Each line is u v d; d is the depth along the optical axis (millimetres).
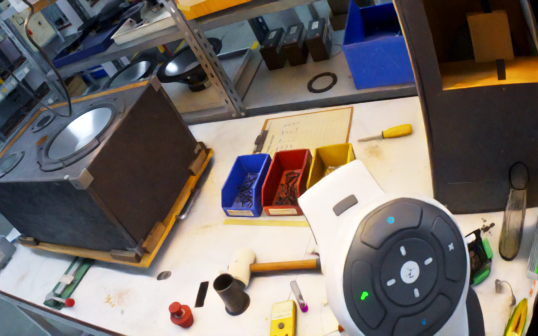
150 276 1194
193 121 1678
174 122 1284
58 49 1955
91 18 2055
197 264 1118
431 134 615
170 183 1259
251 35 3812
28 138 1562
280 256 960
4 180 1342
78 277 1371
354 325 161
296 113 1308
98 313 1205
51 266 1528
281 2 1100
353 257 172
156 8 1702
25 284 1538
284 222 1027
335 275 182
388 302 152
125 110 1230
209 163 1415
